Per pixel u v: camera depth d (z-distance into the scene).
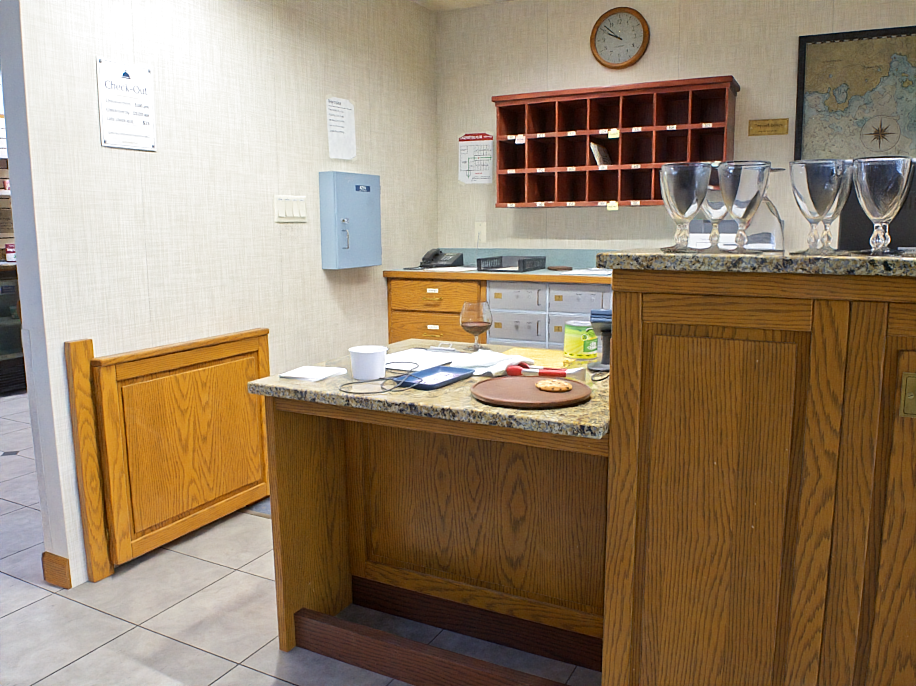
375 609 2.163
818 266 1.177
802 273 1.194
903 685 1.249
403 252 3.946
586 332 2.055
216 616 2.125
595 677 1.826
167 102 2.502
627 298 1.382
